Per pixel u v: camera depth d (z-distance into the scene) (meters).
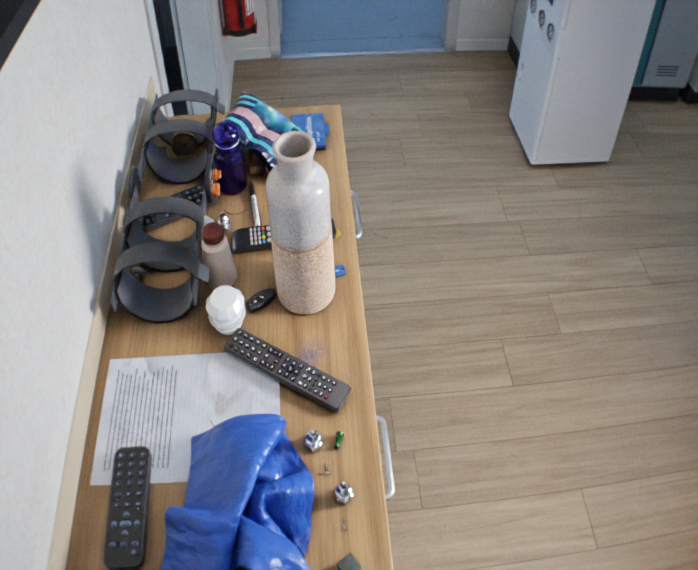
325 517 0.859
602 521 1.762
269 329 1.063
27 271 0.770
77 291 0.949
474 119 3.003
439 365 2.117
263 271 1.145
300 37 3.500
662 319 2.236
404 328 2.215
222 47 2.893
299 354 1.031
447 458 1.903
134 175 1.175
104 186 1.106
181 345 1.041
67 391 0.883
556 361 2.124
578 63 2.404
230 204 1.258
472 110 3.051
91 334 0.992
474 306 2.277
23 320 0.751
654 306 2.275
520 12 3.166
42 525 0.755
